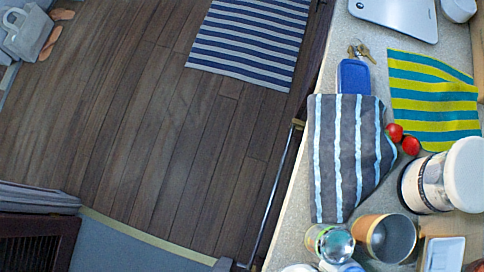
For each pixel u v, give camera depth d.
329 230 0.384
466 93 0.536
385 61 0.563
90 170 1.426
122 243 1.345
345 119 0.499
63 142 1.464
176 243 1.347
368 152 0.475
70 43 1.602
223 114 1.483
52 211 1.146
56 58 1.581
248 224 1.365
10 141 1.467
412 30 0.561
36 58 1.581
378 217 0.409
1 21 1.278
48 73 1.560
